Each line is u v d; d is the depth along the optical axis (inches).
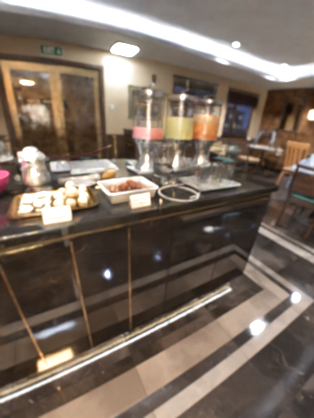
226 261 49.93
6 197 29.89
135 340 43.38
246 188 41.34
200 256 42.62
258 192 41.71
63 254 25.68
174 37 117.82
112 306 35.15
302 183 85.59
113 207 28.65
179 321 48.33
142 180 36.66
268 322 48.88
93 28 93.70
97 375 36.51
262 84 193.04
